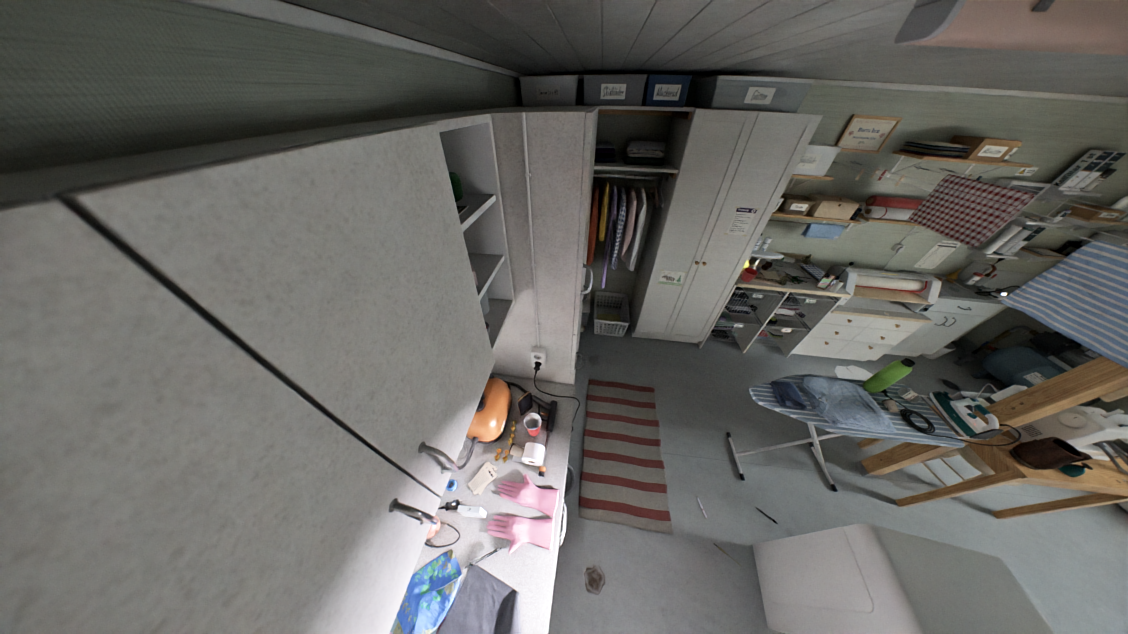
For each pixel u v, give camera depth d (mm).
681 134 1672
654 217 2299
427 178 392
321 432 258
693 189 1739
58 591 113
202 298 161
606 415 2193
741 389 2341
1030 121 1484
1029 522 1460
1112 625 1114
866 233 2168
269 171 191
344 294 273
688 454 1926
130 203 127
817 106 1683
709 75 1685
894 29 563
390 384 360
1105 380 866
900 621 721
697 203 1796
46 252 105
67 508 115
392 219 332
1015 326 2276
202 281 160
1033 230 1789
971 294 2000
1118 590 1202
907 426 1168
